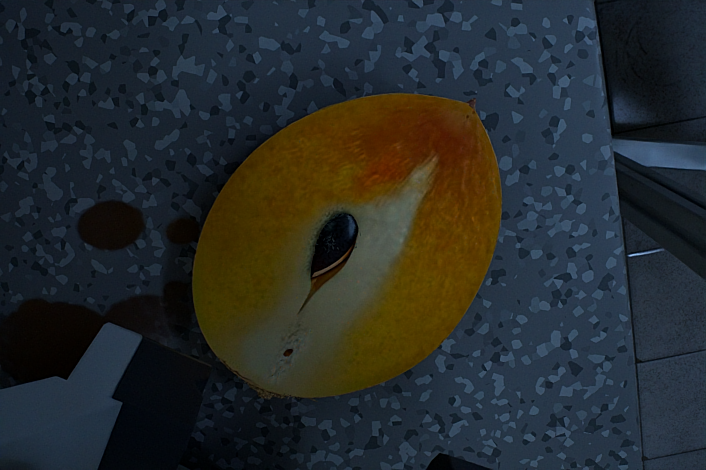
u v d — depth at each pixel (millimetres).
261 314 136
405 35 146
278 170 128
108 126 154
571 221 155
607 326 161
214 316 137
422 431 171
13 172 158
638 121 1035
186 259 162
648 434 1176
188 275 163
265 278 134
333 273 134
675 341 1127
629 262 1095
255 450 175
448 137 125
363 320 135
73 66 151
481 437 171
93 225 160
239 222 131
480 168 126
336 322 136
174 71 150
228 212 131
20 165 157
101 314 167
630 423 168
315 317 136
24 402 61
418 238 130
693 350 1130
